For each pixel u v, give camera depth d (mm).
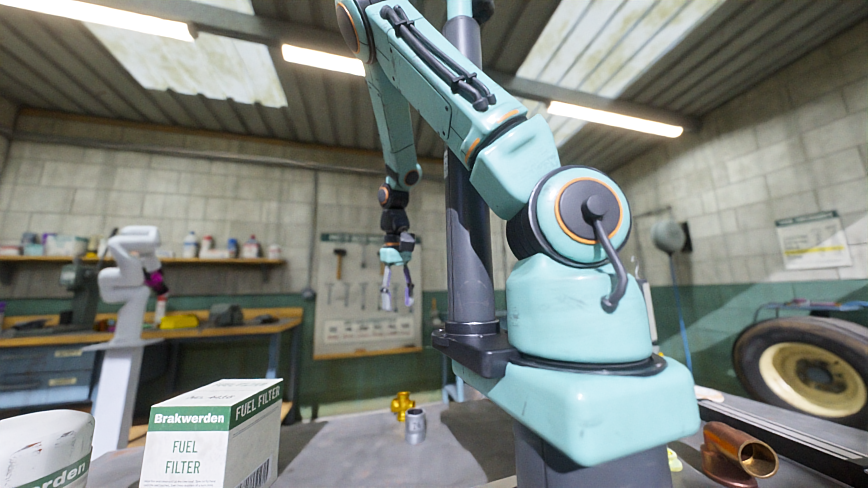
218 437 290
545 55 1956
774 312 2154
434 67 222
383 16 243
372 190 2884
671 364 172
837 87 1890
